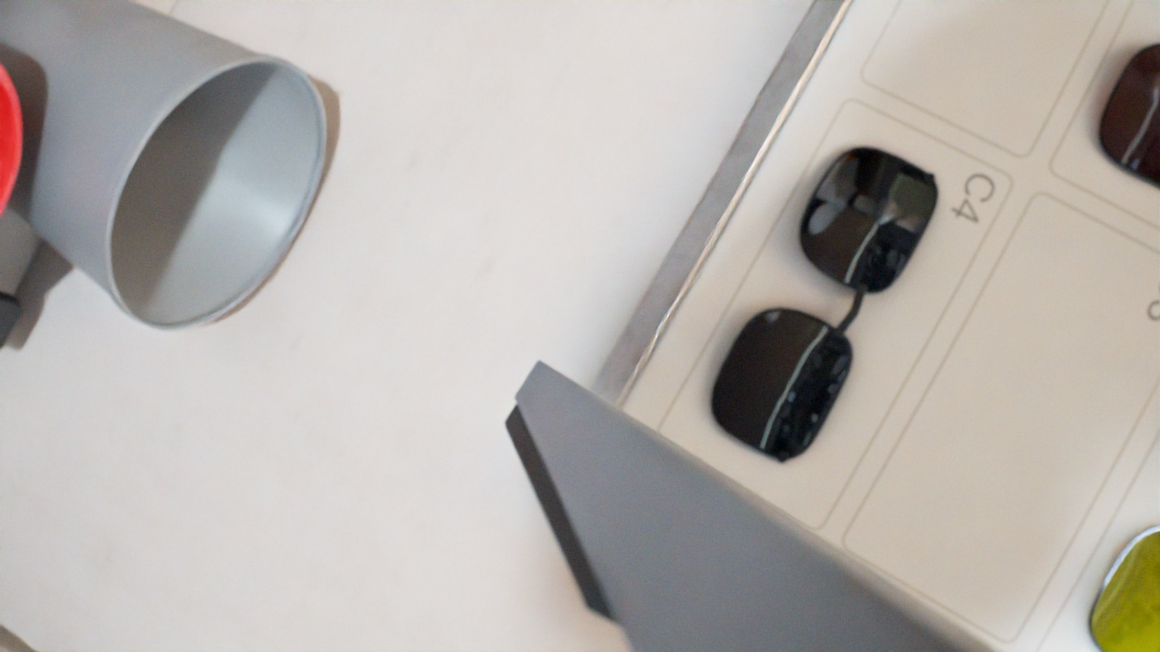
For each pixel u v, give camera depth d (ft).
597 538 0.177
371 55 1.953
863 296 1.588
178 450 1.946
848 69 1.670
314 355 1.898
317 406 1.883
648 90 1.803
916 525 1.551
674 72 1.795
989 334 1.561
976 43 1.622
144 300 1.772
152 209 1.939
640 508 0.169
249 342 1.937
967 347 1.567
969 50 1.624
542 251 1.812
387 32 1.951
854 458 1.588
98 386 2.014
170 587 1.913
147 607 1.921
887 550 1.557
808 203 1.638
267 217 1.906
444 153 1.885
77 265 1.681
